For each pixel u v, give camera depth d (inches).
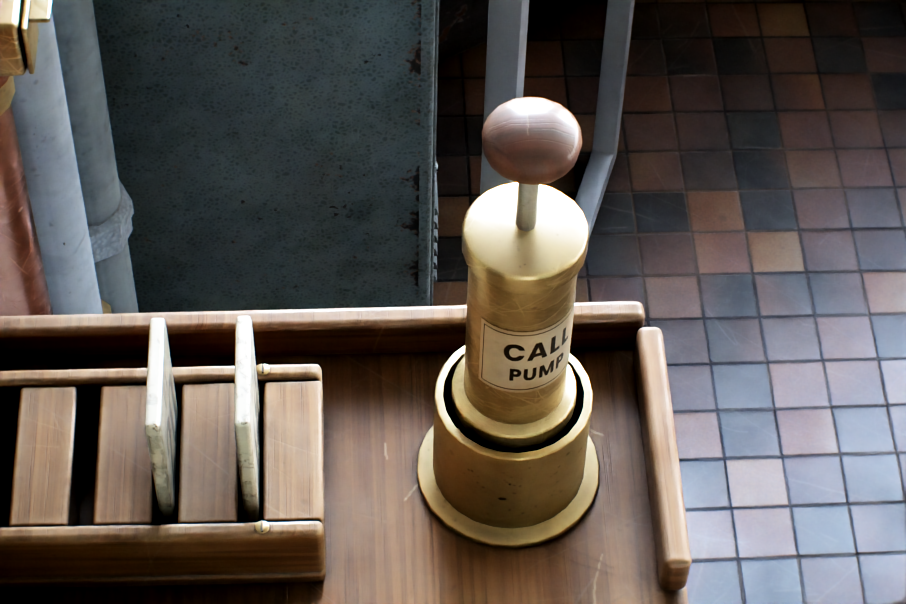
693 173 89.04
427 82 61.90
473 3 90.94
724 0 95.38
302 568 35.61
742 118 91.01
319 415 36.34
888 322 84.48
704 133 90.43
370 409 38.25
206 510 35.13
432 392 38.51
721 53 93.34
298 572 35.74
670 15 94.71
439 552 36.47
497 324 33.02
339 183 65.18
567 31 93.95
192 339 38.31
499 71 58.71
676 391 82.23
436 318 38.35
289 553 35.22
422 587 36.05
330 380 38.62
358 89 62.00
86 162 56.70
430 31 60.30
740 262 86.19
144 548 34.91
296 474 35.60
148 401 33.66
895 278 85.85
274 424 36.20
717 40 93.83
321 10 59.44
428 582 36.11
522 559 36.42
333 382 38.60
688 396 82.10
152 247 67.13
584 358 39.04
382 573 36.20
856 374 82.89
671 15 94.71
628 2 81.44
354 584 36.05
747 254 86.45
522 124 30.46
